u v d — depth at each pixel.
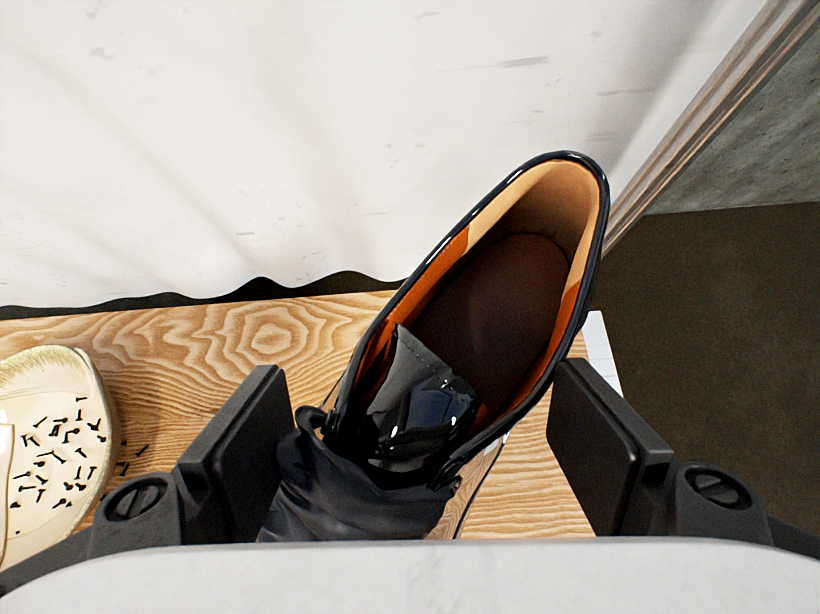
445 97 0.227
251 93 0.226
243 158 0.271
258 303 0.470
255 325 0.459
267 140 0.263
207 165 0.265
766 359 1.093
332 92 0.209
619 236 0.327
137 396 0.435
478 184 0.312
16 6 0.161
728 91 0.187
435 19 0.183
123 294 0.475
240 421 0.077
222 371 0.440
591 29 0.190
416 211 0.341
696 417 1.048
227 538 0.073
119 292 0.468
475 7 0.179
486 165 0.290
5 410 0.411
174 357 0.450
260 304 0.469
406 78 0.211
